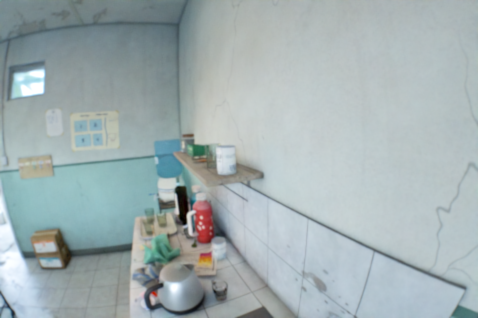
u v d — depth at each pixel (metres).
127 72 2.029
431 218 0.230
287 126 0.567
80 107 1.833
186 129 2.024
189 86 1.750
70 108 1.779
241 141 0.855
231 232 1.051
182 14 1.993
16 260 1.381
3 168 1.394
